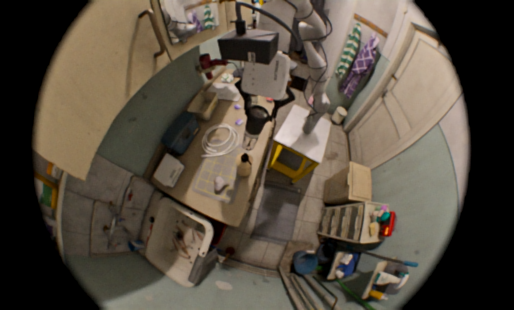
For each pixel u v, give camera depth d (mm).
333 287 470
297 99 2079
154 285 227
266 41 94
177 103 666
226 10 247
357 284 333
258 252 1036
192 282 348
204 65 647
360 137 1338
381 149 873
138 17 62
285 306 327
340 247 891
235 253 1033
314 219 1174
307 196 1312
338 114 1632
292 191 1343
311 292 466
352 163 913
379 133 934
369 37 579
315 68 428
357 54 872
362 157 1217
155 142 579
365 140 1209
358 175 843
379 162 800
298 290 481
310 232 1105
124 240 324
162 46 130
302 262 905
